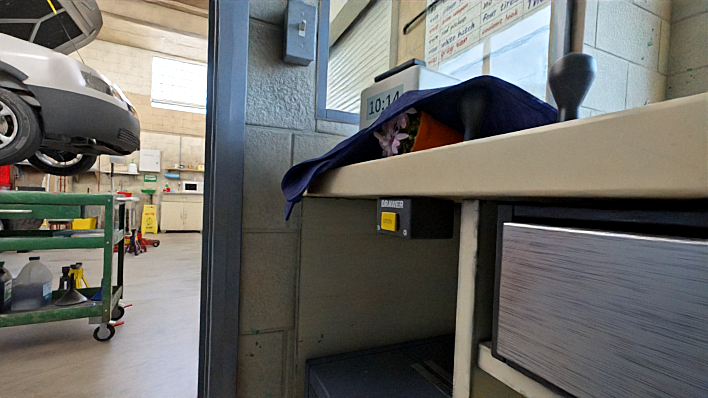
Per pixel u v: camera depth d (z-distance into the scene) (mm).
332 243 681
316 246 666
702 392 114
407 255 763
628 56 1184
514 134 177
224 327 611
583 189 144
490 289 239
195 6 5556
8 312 1867
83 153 3880
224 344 612
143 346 1867
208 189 644
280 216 664
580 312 150
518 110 301
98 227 6608
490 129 343
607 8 1117
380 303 736
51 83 2683
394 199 302
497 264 209
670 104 119
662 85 1292
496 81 295
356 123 728
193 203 7360
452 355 690
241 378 641
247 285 640
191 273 3624
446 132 359
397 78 525
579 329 150
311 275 664
